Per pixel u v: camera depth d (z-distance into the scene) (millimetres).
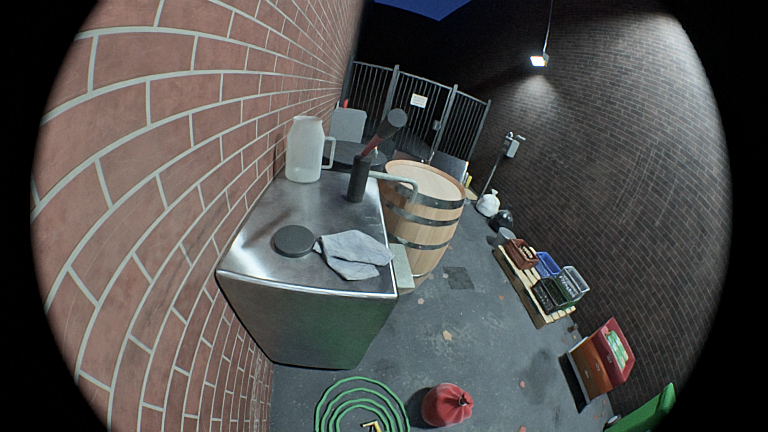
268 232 554
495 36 3302
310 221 648
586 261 1586
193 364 229
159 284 191
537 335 1386
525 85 2707
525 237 2718
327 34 1067
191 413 139
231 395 343
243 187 550
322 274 488
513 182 3119
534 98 2543
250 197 617
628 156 1046
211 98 284
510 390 929
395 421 757
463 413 648
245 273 416
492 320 1527
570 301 1434
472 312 1584
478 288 1853
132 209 137
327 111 2241
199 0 107
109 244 88
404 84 8560
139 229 153
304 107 1124
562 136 2072
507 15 2698
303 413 693
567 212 1994
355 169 737
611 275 1184
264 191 752
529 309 1652
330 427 650
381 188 1282
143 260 158
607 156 1359
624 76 801
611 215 1312
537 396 832
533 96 2559
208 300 356
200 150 299
